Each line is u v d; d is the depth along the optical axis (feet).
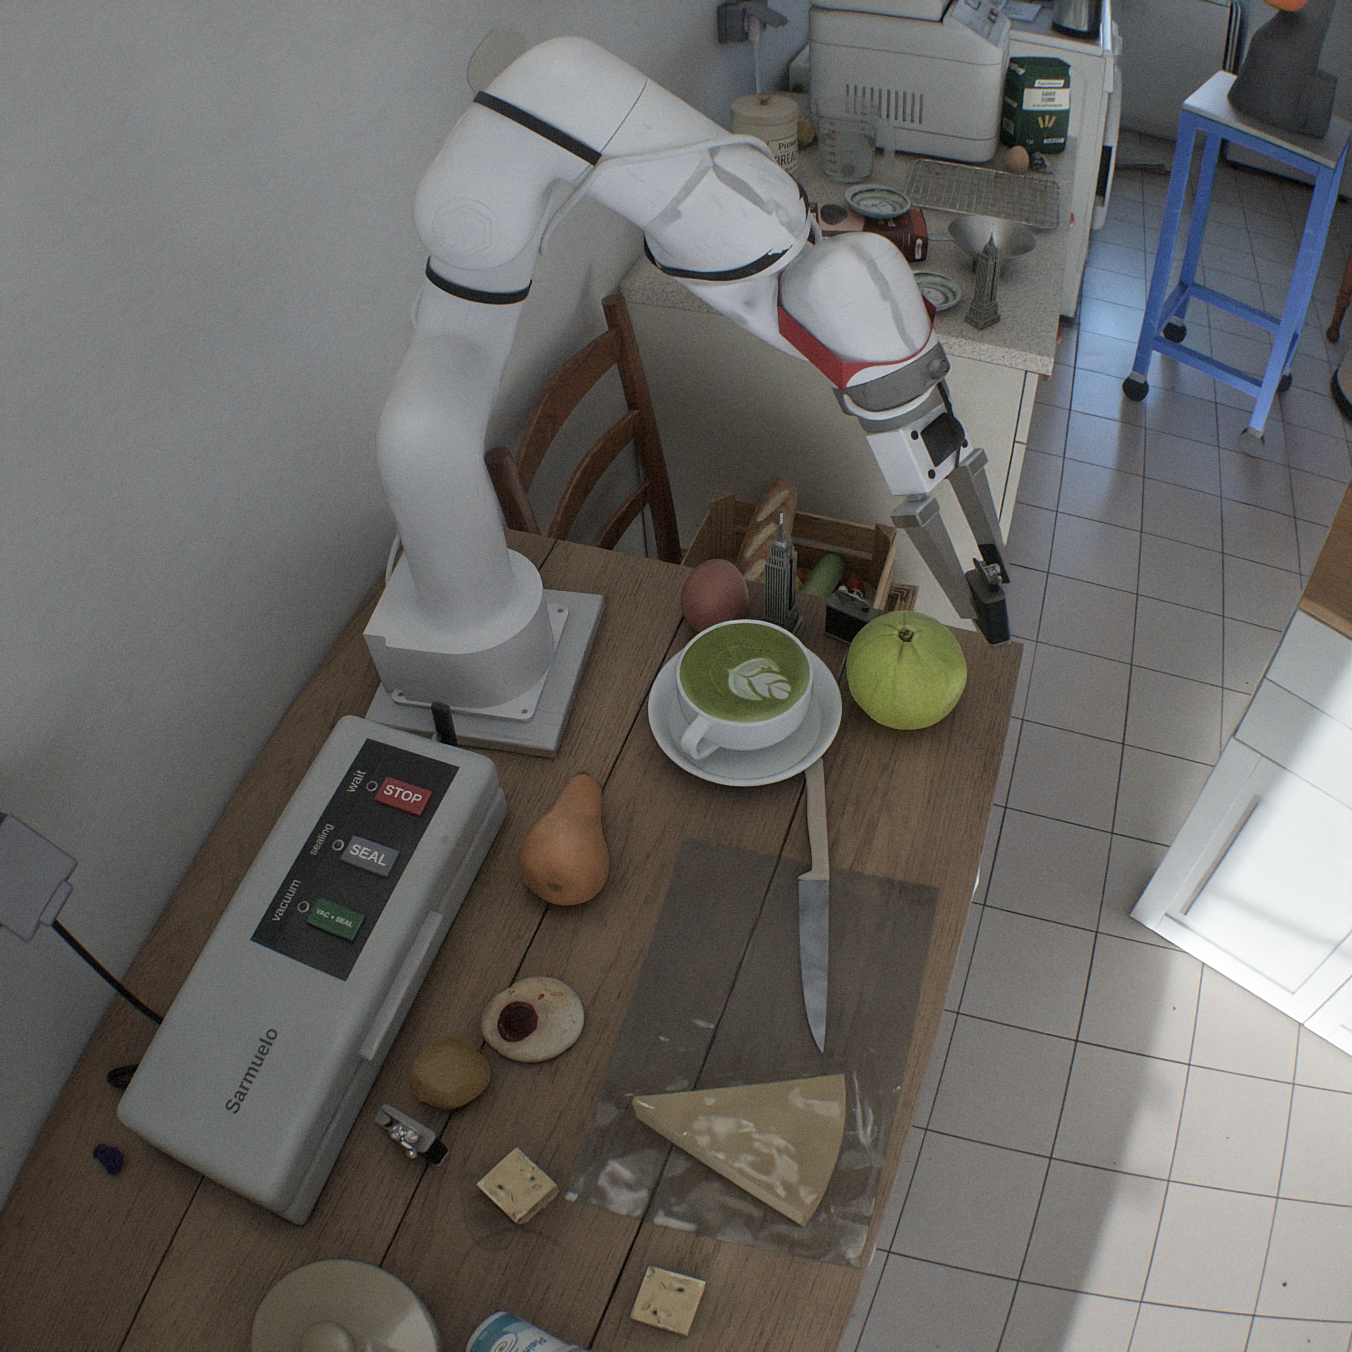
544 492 4.619
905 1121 2.267
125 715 2.466
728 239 1.951
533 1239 2.140
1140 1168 4.721
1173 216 7.181
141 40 1.869
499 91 1.796
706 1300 2.034
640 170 1.862
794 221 1.955
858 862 2.708
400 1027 2.461
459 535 2.635
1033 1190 4.730
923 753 2.905
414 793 2.574
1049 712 6.591
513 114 1.777
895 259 2.073
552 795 2.895
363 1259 2.109
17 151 1.676
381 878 2.443
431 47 2.913
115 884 2.528
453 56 3.040
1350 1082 4.806
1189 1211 4.526
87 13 1.690
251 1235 2.138
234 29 2.126
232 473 2.666
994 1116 5.009
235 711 2.914
